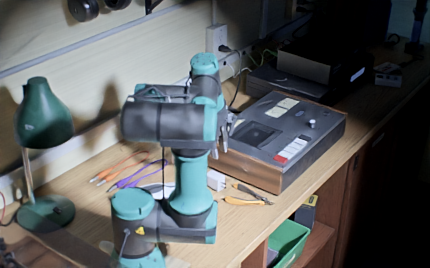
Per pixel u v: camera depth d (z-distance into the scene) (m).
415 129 2.768
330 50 2.078
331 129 1.781
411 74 2.313
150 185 1.535
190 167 1.143
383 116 2.020
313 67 2.008
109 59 1.694
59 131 1.337
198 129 1.089
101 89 1.707
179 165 1.149
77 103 1.648
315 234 2.095
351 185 2.020
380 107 2.075
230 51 2.034
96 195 1.601
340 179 2.020
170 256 1.394
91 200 1.582
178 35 1.915
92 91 1.680
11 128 1.490
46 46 1.496
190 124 1.088
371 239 2.511
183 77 2.010
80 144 1.686
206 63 1.346
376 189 2.322
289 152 1.644
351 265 2.385
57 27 1.505
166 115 1.091
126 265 1.269
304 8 2.409
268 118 1.808
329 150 1.827
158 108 1.098
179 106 1.103
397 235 2.772
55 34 1.507
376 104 2.093
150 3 1.750
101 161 1.740
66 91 1.600
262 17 2.275
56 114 1.330
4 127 1.472
